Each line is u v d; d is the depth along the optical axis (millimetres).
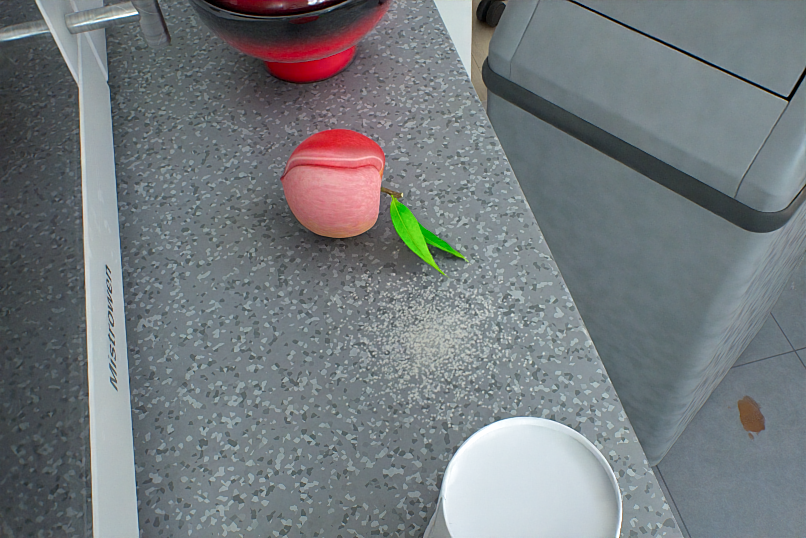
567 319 370
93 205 357
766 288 1056
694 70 762
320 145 372
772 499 1227
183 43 501
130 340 376
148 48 500
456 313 375
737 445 1280
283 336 373
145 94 476
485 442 265
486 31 1902
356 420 347
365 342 369
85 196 348
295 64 464
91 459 276
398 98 462
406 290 384
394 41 491
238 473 336
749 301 974
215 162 440
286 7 402
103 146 404
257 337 374
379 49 488
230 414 352
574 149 881
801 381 1338
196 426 349
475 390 352
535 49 844
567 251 1016
